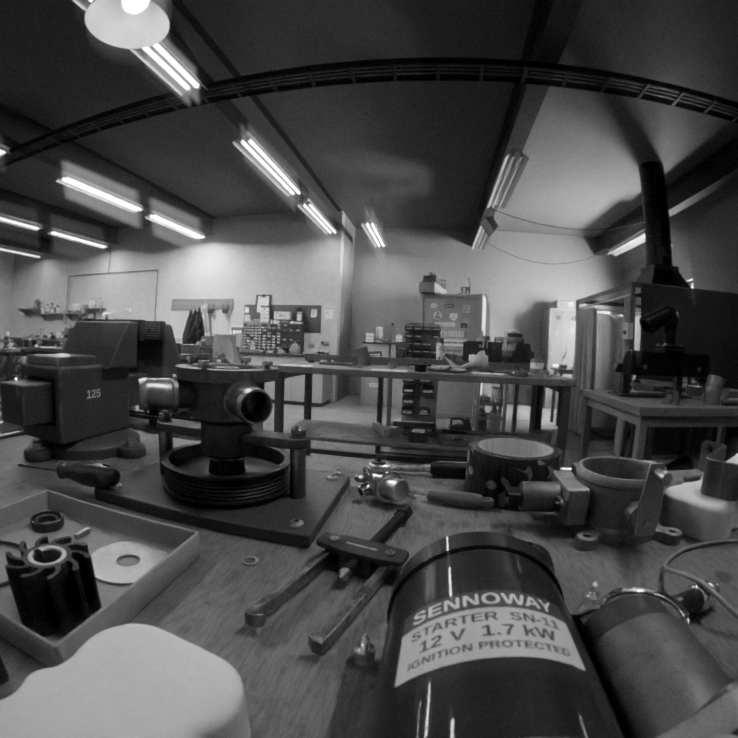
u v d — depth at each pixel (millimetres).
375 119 3769
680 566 238
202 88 2551
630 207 5304
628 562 260
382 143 4307
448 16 2197
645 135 3264
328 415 5742
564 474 355
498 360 3238
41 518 264
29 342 3834
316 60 2797
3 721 65
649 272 3888
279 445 374
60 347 3530
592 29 2034
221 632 189
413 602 138
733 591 187
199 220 6866
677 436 3366
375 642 193
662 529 290
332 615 217
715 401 1485
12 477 345
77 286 7975
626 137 3401
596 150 3824
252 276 7187
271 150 3844
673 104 2133
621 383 1888
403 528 347
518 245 7458
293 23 2330
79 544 186
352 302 8042
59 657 124
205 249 7349
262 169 4024
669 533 279
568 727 61
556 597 130
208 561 265
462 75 2383
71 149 3786
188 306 7413
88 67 2483
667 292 3363
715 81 2096
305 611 219
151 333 602
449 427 3314
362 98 3379
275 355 6485
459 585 133
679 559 249
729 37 1579
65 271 8050
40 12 1672
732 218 3675
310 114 3690
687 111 2638
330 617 214
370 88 3206
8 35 1767
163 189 5629
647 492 268
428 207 6492
